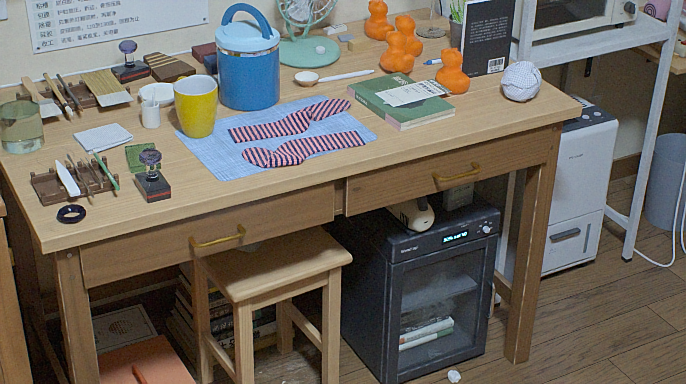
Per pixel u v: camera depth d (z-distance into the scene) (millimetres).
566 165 2761
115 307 2742
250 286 2195
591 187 2854
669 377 2644
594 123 2754
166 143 2105
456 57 2298
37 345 2610
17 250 2453
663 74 2750
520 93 2257
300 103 2265
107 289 2645
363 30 2625
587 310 2874
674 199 3155
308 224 2090
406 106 2221
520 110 2258
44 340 2433
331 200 2089
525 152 2292
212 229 1981
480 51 2369
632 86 3316
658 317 2853
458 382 2613
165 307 2823
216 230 1986
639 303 2905
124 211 1885
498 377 2632
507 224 2738
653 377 2642
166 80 2333
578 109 2288
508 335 2656
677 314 2866
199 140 2114
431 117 2196
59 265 1870
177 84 2100
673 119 3493
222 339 2639
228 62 2179
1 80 2309
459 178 2233
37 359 2631
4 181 2352
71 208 1876
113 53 2407
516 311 2595
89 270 1891
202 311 2471
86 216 1869
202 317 2480
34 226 1838
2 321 2079
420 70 2426
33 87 2241
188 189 1954
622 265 3061
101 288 2635
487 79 2390
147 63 2393
